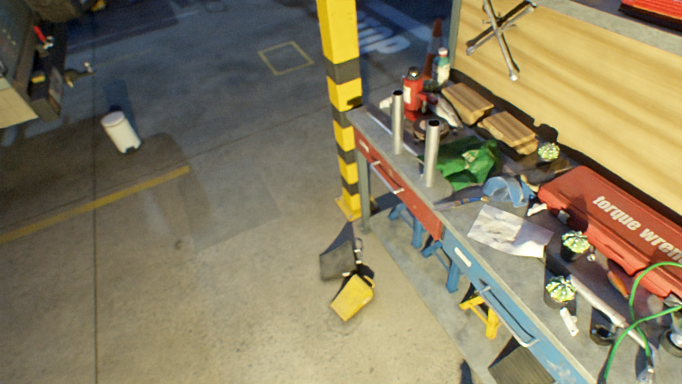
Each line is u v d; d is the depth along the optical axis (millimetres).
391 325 1782
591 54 1089
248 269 2087
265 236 2236
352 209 2267
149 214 2467
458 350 1593
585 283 983
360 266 2025
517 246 1070
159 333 1877
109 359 1809
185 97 3469
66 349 1869
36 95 2327
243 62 3827
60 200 2659
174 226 2369
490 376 1486
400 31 3932
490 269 1047
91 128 3279
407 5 4390
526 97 1371
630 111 1051
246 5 4970
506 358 1479
